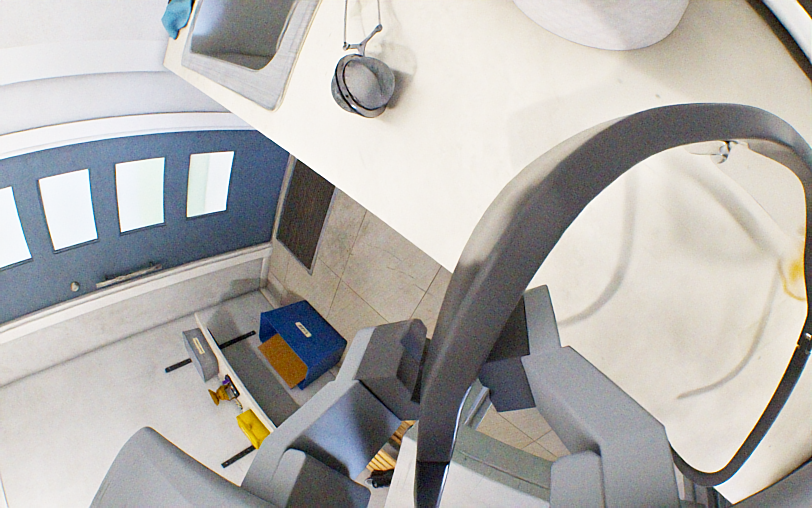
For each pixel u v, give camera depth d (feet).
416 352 0.197
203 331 4.416
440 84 0.576
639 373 0.456
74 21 0.832
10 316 1.581
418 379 0.191
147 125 2.680
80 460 1.833
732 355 0.306
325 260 5.480
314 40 0.743
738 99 0.215
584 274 0.505
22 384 1.742
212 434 3.726
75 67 1.153
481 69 0.515
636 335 0.454
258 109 0.980
